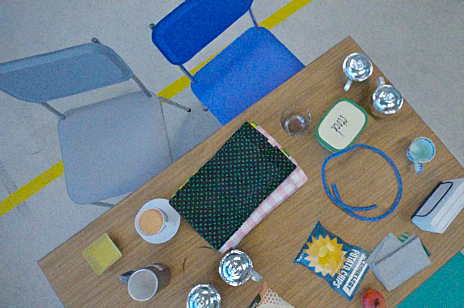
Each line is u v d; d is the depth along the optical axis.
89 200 1.222
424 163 0.977
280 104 1.002
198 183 0.930
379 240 0.936
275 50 1.334
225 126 0.987
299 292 0.907
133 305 0.894
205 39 1.151
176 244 0.924
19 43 1.811
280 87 1.012
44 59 0.962
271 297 0.884
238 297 0.902
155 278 0.902
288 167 0.949
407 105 1.009
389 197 0.958
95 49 0.979
